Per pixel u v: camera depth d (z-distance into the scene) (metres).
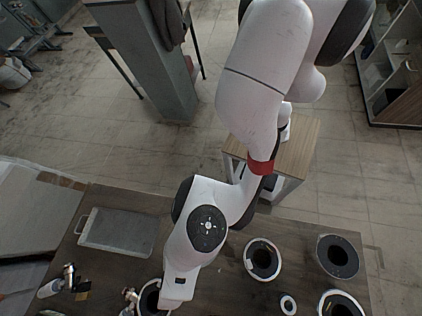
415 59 1.225
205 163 1.801
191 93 1.915
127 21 1.061
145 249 0.707
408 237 1.290
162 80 1.469
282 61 0.207
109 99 2.473
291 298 0.537
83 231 0.753
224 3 3.269
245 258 0.566
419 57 1.195
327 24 0.236
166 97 1.669
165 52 1.315
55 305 0.664
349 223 1.383
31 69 3.074
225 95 0.238
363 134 1.706
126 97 2.442
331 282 0.583
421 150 1.561
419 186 1.433
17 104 2.725
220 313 0.586
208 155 1.839
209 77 2.392
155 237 0.674
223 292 0.611
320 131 1.785
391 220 1.353
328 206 1.459
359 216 1.395
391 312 1.126
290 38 0.199
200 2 3.419
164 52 1.302
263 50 0.203
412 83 1.225
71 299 0.666
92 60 3.004
